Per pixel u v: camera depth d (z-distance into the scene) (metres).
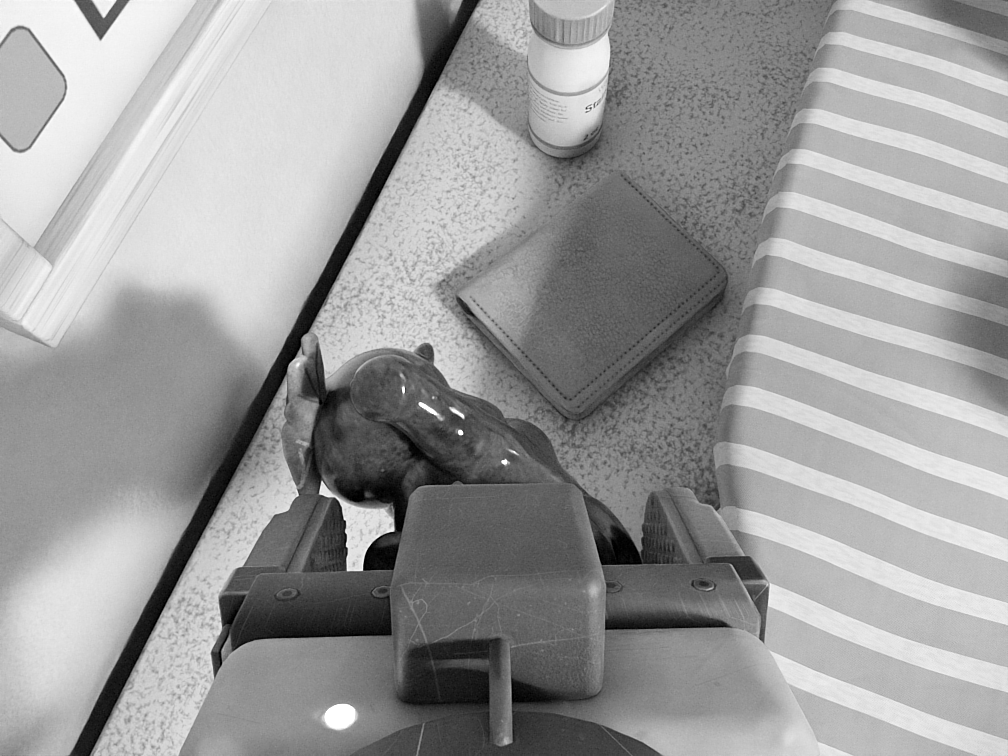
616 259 0.432
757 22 0.506
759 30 0.503
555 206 0.465
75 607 0.348
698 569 0.163
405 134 0.516
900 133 0.344
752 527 0.291
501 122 0.485
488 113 0.487
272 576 0.162
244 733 0.119
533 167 0.474
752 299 0.325
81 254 0.250
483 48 0.503
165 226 0.319
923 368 0.309
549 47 0.402
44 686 0.345
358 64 0.424
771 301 0.320
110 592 0.372
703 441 0.417
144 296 0.321
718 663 0.134
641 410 0.423
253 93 0.344
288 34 0.354
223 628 0.165
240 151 0.350
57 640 0.343
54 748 0.369
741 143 0.476
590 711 0.123
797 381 0.308
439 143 0.481
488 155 0.477
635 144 0.478
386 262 0.455
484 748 0.105
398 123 0.500
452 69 0.498
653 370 0.430
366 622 0.146
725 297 0.443
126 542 0.370
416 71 0.499
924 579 0.283
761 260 0.330
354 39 0.411
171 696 0.381
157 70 0.266
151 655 0.387
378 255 0.457
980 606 0.279
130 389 0.333
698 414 0.421
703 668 0.132
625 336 0.420
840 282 0.322
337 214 0.461
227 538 0.405
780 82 0.490
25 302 0.234
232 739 0.118
